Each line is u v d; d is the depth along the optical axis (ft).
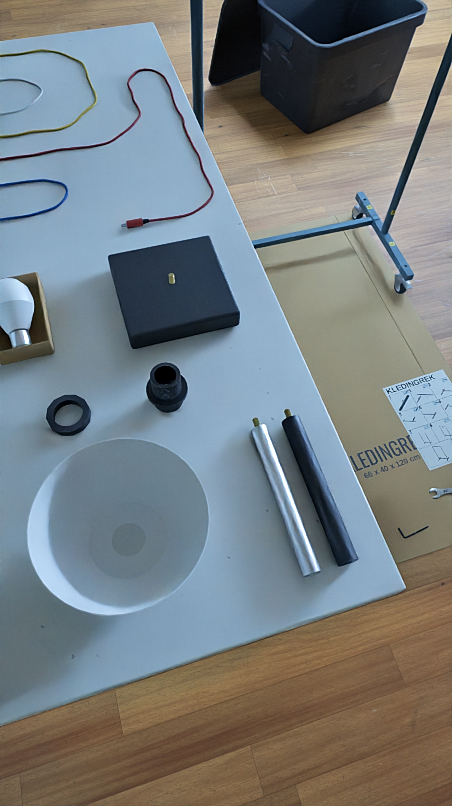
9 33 8.296
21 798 3.698
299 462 2.208
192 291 2.561
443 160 7.129
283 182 6.826
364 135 7.337
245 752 3.865
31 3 8.742
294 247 6.267
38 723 3.913
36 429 2.302
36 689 1.831
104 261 2.776
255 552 2.077
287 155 7.085
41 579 1.760
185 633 1.930
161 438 2.299
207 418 2.352
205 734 3.911
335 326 5.727
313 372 5.437
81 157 3.164
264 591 2.008
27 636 1.909
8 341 2.506
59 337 2.537
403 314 5.833
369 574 2.049
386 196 6.756
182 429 2.323
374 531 2.130
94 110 3.384
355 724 3.969
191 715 3.966
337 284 6.012
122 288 2.557
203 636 1.926
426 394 5.348
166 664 1.879
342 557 2.009
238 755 3.855
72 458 1.982
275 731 3.933
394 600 4.402
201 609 1.970
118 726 3.919
